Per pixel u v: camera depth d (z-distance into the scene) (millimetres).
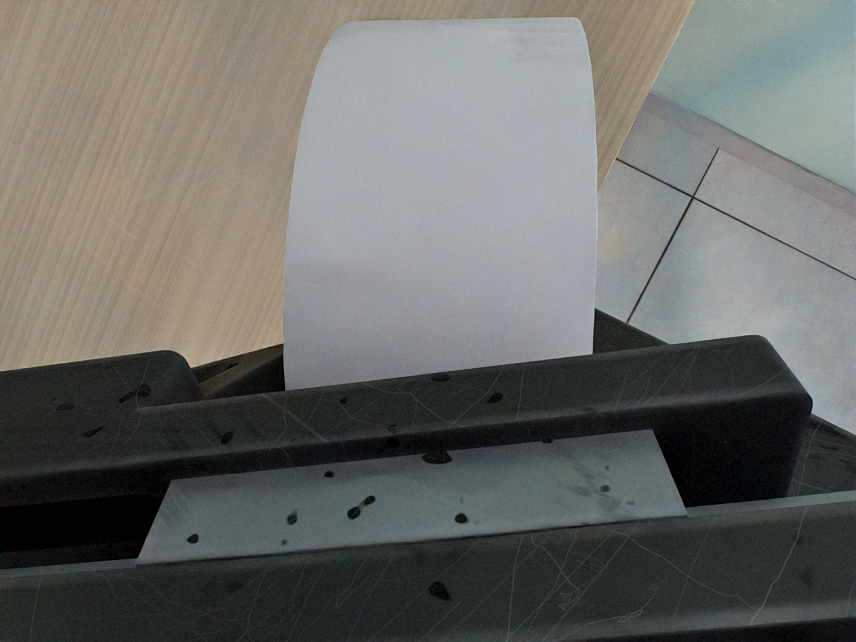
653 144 1064
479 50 91
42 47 292
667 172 1071
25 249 306
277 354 94
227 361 94
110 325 311
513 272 77
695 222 1082
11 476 51
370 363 81
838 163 902
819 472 67
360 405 51
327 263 80
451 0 286
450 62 90
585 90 84
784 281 1094
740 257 1089
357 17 287
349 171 82
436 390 51
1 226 305
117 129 297
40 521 60
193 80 293
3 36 291
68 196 302
